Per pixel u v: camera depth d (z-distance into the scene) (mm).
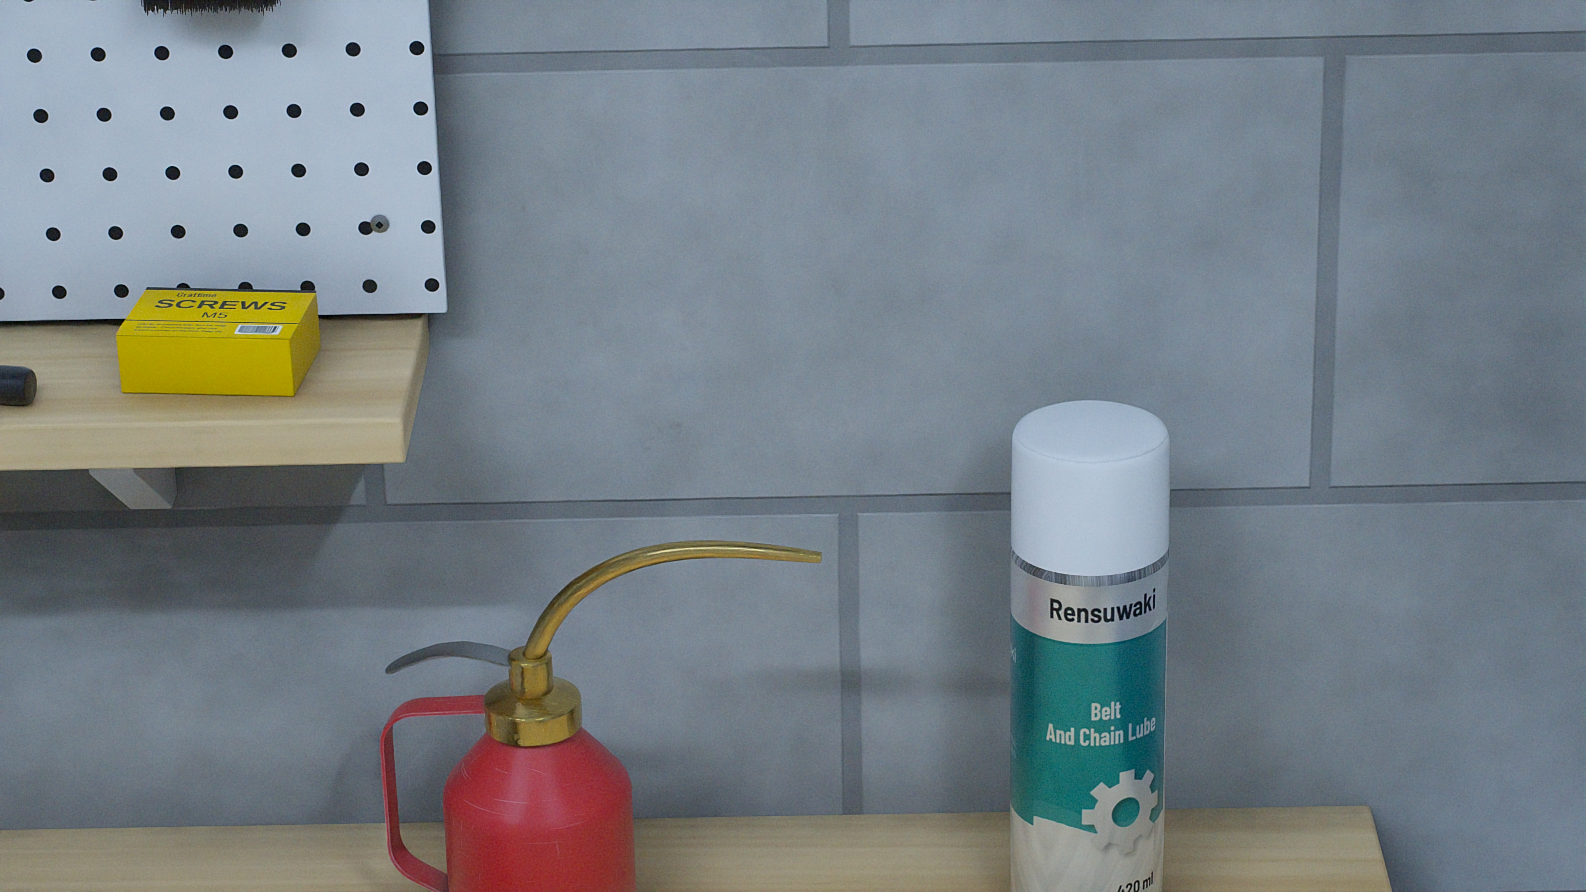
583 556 1714
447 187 1645
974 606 1723
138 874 1731
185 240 1632
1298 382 1680
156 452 1568
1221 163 1640
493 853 1626
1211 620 1726
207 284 1640
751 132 1635
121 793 1762
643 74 1624
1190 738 1750
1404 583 1719
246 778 1758
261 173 1620
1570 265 1658
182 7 1560
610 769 1645
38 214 1627
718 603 1723
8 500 1703
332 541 1711
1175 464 1696
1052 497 1586
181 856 1744
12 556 1714
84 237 1631
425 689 1740
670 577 1718
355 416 1564
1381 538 1710
